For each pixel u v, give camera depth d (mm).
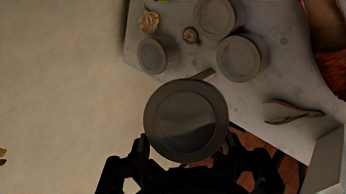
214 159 1670
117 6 609
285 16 367
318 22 325
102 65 675
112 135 876
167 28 531
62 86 594
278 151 861
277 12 374
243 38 377
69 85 612
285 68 400
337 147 312
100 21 591
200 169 189
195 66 521
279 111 435
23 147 570
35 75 513
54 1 461
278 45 394
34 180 651
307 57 368
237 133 1512
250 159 202
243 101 477
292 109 416
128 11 587
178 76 559
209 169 188
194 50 508
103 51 652
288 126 432
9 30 410
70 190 819
